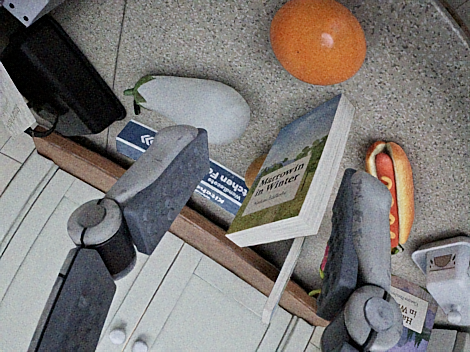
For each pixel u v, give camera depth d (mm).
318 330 744
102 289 61
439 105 136
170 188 65
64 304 51
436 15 73
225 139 283
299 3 111
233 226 278
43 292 613
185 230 611
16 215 573
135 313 649
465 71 92
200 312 689
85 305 53
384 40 122
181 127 70
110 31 252
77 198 619
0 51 338
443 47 91
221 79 272
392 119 188
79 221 57
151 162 64
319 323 687
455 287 242
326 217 414
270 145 342
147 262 654
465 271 230
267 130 318
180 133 68
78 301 52
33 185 578
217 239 579
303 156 217
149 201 60
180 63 273
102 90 371
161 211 65
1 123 560
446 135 154
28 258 605
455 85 109
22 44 249
